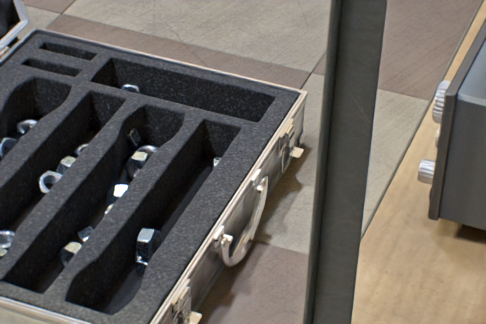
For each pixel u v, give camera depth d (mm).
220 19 1648
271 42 1610
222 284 1253
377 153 1435
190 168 1363
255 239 1309
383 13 844
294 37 1622
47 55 1448
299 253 1294
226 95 1427
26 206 1316
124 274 1241
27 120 1410
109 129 1342
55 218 1232
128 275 1240
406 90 1538
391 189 1133
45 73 1419
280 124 1368
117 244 1218
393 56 1597
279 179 1389
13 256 1178
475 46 1082
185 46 1592
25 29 1606
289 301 1238
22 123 1405
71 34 1602
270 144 1334
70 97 1385
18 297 1133
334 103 887
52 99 1422
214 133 1372
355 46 862
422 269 1051
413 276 1044
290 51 1595
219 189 1271
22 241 1196
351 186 912
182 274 1176
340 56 869
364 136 891
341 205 922
